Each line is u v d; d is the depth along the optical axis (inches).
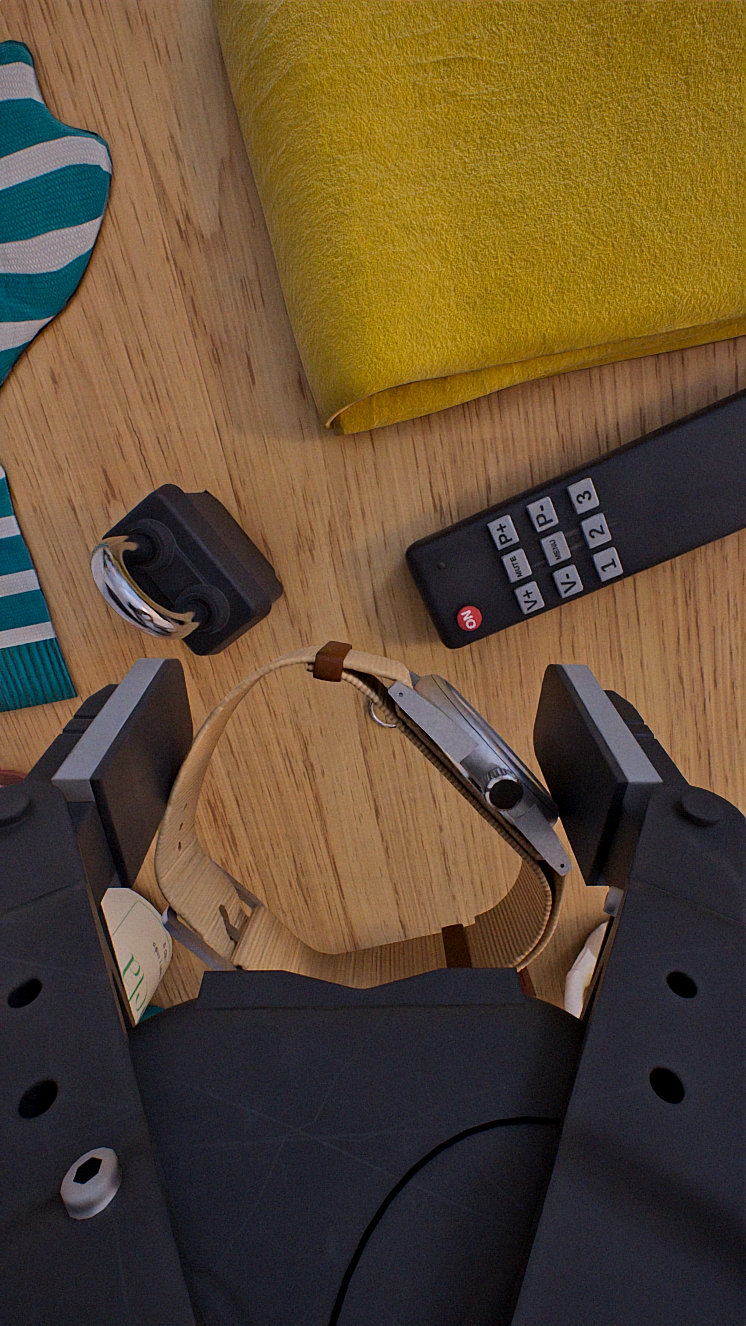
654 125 7.34
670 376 8.73
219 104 8.03
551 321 8.00
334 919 12.18
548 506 8.53
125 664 10.68
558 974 12.29
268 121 7.38
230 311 8.80
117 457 9.55
